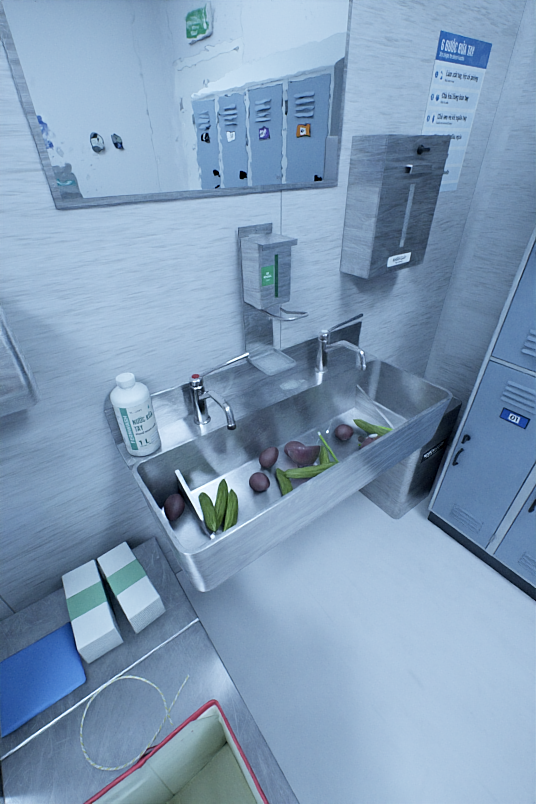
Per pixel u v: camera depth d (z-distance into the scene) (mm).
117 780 557
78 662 926
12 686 883
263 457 1184
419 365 1958
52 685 885
